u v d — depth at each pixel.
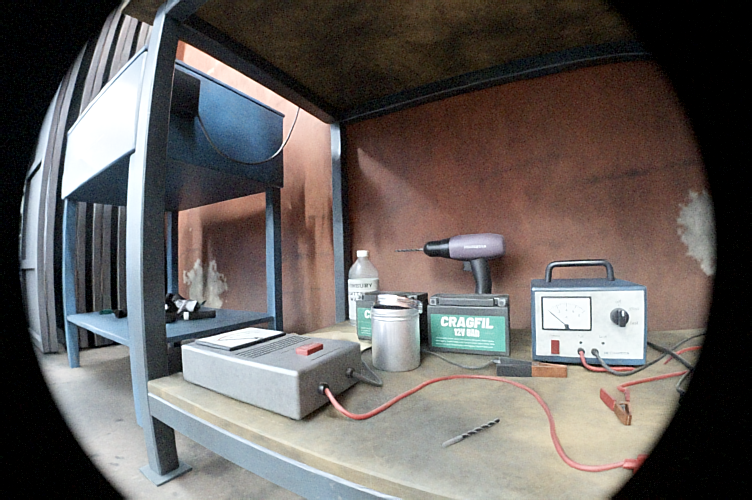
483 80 0.755
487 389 0.397
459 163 0.843
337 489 0.256
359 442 0.287
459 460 0.250
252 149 0.904
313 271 1.089
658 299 0.605
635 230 0.635
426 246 0.757
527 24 0.588
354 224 1.008
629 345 0.402
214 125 0.789
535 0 0.516
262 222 1.225
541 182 0.740
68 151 0.937
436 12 0.568
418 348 0.502
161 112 0.479
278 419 0.335
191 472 0.463
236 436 0.328
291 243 1.144
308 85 0.825
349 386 0.408
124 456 0.476
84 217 1.188
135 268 0.456
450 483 0.221
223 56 0.617
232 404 0.372
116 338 0.663
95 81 1.198
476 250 0.690
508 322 0.528
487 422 0.311
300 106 0.939
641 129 0.625
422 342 0.655
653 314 0.609
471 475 0.228
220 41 0.581
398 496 0.227
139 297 0.447
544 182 0.736
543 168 0.738
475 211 0.819
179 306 1.013
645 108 0.618
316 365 0.351
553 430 0.272
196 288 1.448
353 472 0.248
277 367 0.339
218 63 1.435
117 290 1.312
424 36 0.641
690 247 0.571
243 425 0.321
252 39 0.624
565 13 0.540
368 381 0.401
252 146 0.904
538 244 0.741
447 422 0.318
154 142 0.469
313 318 1.083
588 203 0.686
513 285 0.768
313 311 1.084
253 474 0.471
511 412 0.328
